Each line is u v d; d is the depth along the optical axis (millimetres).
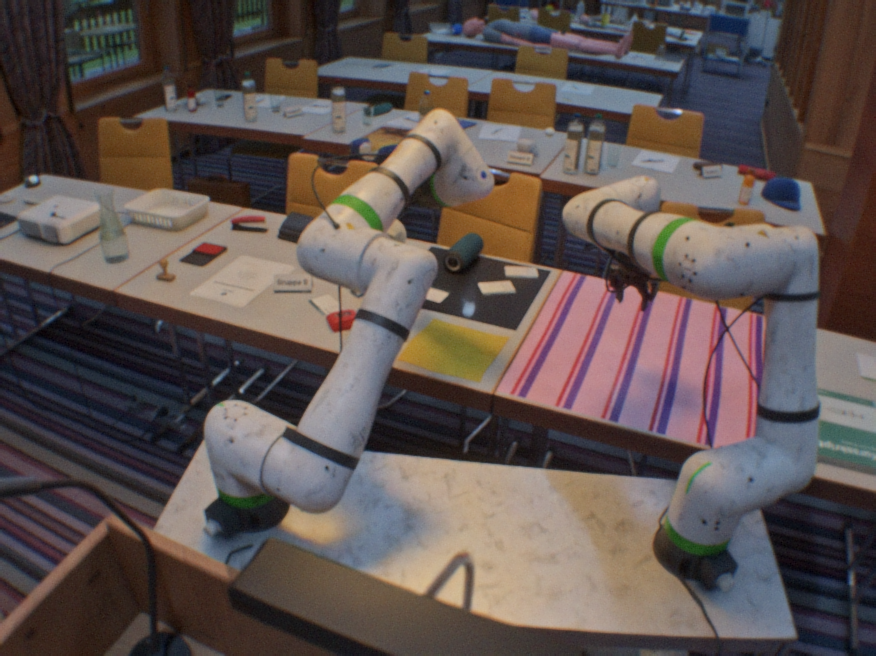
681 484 1219
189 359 3101
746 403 1729
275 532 1342
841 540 2259
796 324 1169
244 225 2574
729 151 6244
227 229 2541
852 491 1477
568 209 1504
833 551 2217
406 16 8351
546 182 3120
